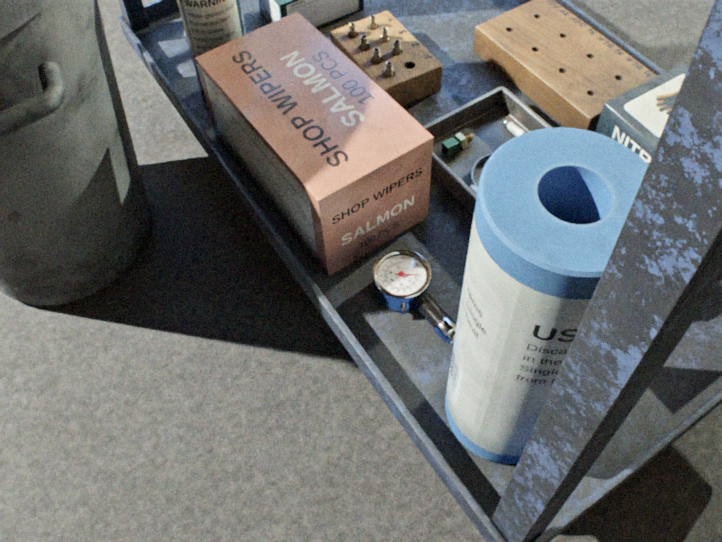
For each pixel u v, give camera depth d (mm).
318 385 766
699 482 692
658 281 231
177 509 691
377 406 751
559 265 354
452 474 548
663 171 205
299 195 635
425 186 685
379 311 667
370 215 661
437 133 782
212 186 933
